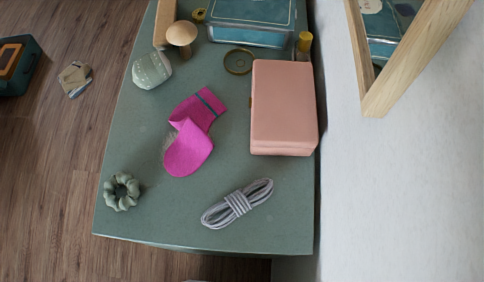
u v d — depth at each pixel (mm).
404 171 266
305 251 541
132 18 1782
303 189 585
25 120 1507
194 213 564
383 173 314
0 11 1900
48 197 1348
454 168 186
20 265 1203
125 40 1712
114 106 1543
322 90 631
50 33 1758
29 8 1879
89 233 1295
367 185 358
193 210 566
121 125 628
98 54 1675
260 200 555
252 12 648
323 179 579
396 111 290
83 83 1568
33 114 1522
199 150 602
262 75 595
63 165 1415
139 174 589
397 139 286
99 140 1470
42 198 1344
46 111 1530
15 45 1511
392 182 290
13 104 1548
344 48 478
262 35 664
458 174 180
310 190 584
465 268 154
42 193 1354
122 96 654
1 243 1234
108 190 549
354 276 358
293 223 561
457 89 185
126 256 1266
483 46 150
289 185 588
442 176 201
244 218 563
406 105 268
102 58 1663
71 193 1363
